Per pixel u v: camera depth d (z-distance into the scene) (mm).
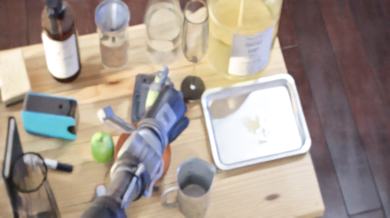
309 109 2668
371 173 2561
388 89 2723
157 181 1486
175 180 1545
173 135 1443
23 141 1571
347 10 2884
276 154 1564
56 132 1562
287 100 1643
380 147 2609
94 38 1702
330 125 2642
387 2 2911
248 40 1547
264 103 1637
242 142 1589
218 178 1552
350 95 2704
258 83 1645
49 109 1529
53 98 1542
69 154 1562
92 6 2837
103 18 1606
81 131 1589
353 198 2514
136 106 1586
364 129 2640
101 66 1667
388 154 2598
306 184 1555
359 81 2734
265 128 1608
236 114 1621
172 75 1665
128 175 1254
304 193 1545
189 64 1680
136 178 1252
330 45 2803
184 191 1533
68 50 1567
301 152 1572
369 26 2853
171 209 1515
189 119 1481
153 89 1464
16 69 1621
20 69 1622
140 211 1510
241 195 1536
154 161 1320
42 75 1649
